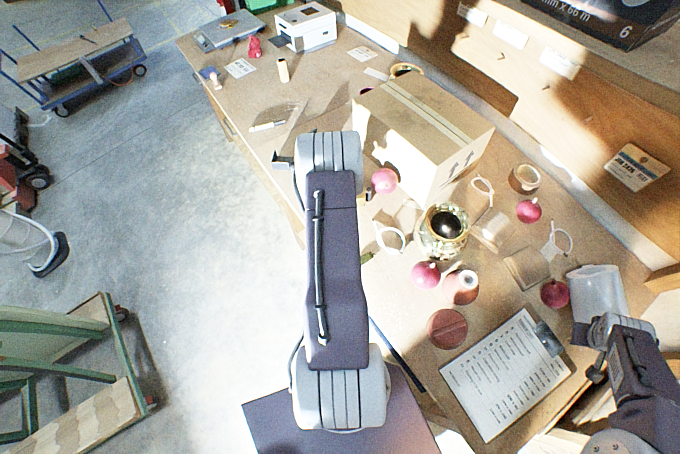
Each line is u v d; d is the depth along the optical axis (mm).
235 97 1243
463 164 878
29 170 2136
